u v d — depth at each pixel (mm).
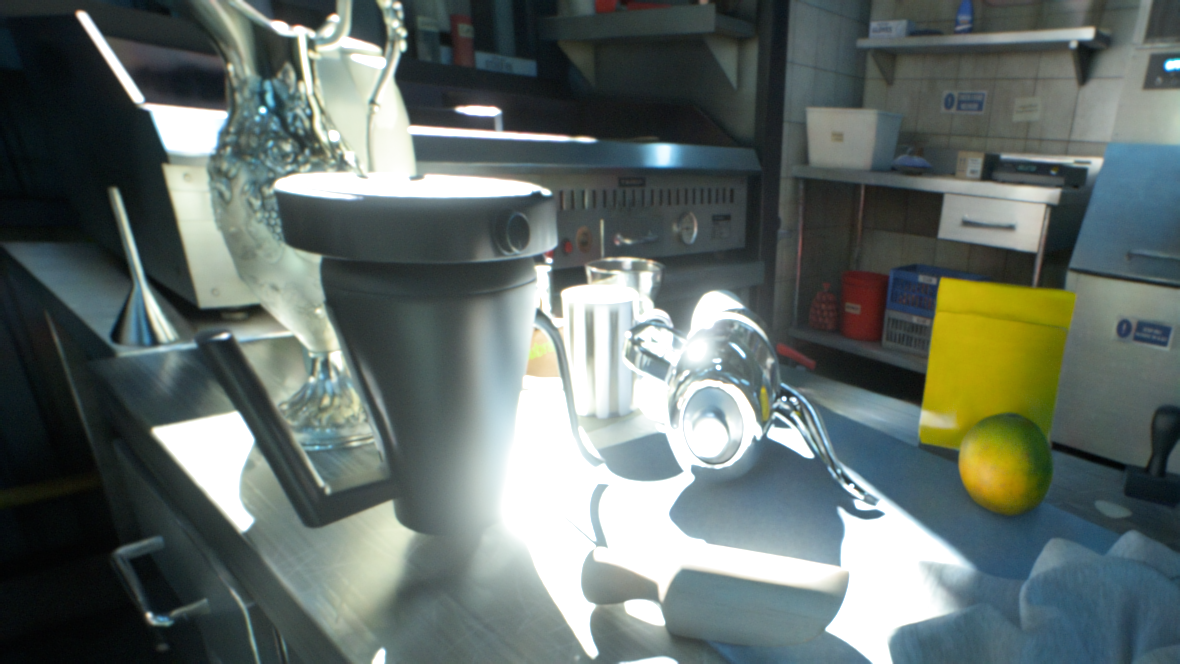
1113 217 2495
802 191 3347
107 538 1727
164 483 655
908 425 775
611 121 1960
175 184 869
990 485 563
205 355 383
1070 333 2622
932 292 3134
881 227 3831
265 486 560
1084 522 586
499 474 488
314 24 1818
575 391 730
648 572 431
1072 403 2678
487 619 428
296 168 550
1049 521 583
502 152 1153
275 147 542
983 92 3314
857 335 3434
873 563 506
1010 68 3214
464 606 438
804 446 692
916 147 3239
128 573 641
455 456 459
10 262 1254
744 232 1743
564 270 1482
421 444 450
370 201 367
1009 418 569
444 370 426
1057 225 2792
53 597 1628
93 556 1662
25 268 1155
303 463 427
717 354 550
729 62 1686
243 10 525
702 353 554
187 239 890
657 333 667
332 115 694
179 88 1343
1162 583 389
